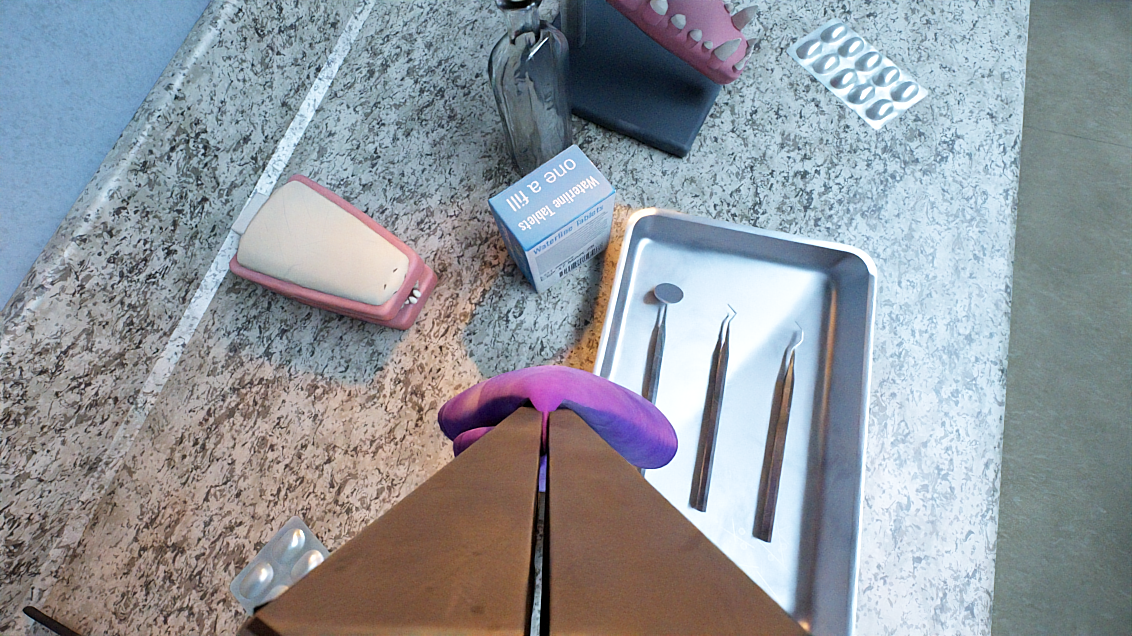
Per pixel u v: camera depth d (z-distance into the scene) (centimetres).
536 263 28.9
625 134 37.7
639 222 33.1
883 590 27.7
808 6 40.8
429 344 34.1
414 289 33.5
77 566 31.2
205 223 34.8
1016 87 37.0
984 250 33.3
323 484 31.7
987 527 28.3
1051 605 102.0
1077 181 130.3
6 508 27.7
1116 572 103.0
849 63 38.7
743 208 35.6
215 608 29.9
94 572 31.0
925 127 36.5
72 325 28.2
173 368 34.9
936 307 32.4
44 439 28.6
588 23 40.1
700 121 36.6
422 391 33.1
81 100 27.1
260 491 31.8
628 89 37.8
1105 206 127.6
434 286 34.9
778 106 38.0
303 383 33.8
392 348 34.2
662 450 22.4
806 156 36.5
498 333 34.0
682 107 37.0
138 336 32.4
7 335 25.5
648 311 33.5
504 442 8.1
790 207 35.3
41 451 28.6
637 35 39.4
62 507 30.8
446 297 35.1
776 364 31.8
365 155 39.3
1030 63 142.4
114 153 28.6
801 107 37.8
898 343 31.8
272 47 36.0
